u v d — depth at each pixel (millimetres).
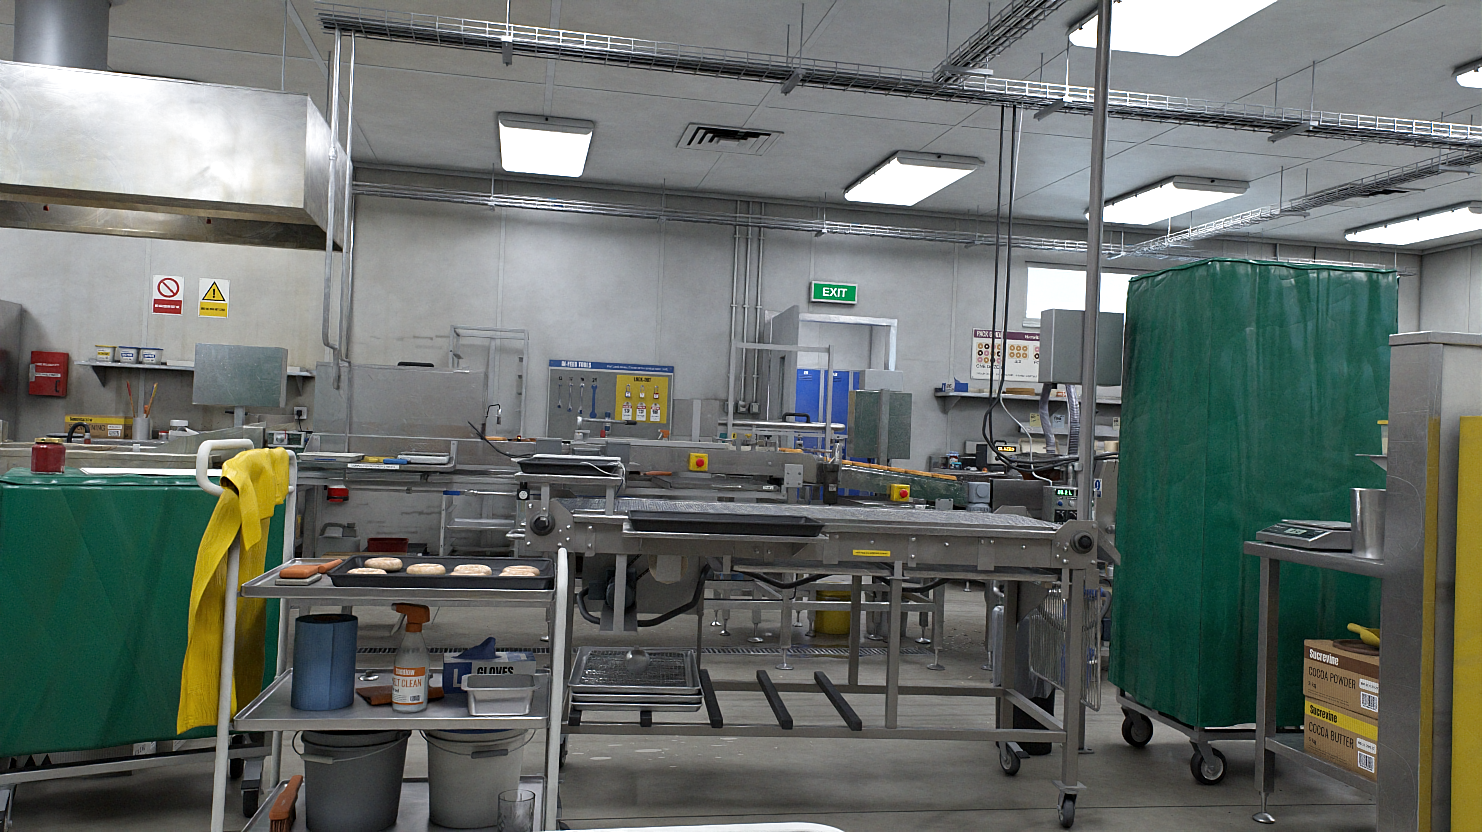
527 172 7942
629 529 2915
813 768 3758
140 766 2998
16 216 5576
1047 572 3366
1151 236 9520
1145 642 4049
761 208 8847
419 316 8342
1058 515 5228
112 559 2931
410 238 8334
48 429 7855
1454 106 5952
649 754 3838
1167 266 9547
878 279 9044
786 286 8894
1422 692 2796
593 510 3142
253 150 4625
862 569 3225
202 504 3040
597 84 6115
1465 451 2771
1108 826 3326
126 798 3232
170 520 3001
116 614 2933
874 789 3564
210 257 8065
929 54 5423
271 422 7751
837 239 8980
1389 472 2918
